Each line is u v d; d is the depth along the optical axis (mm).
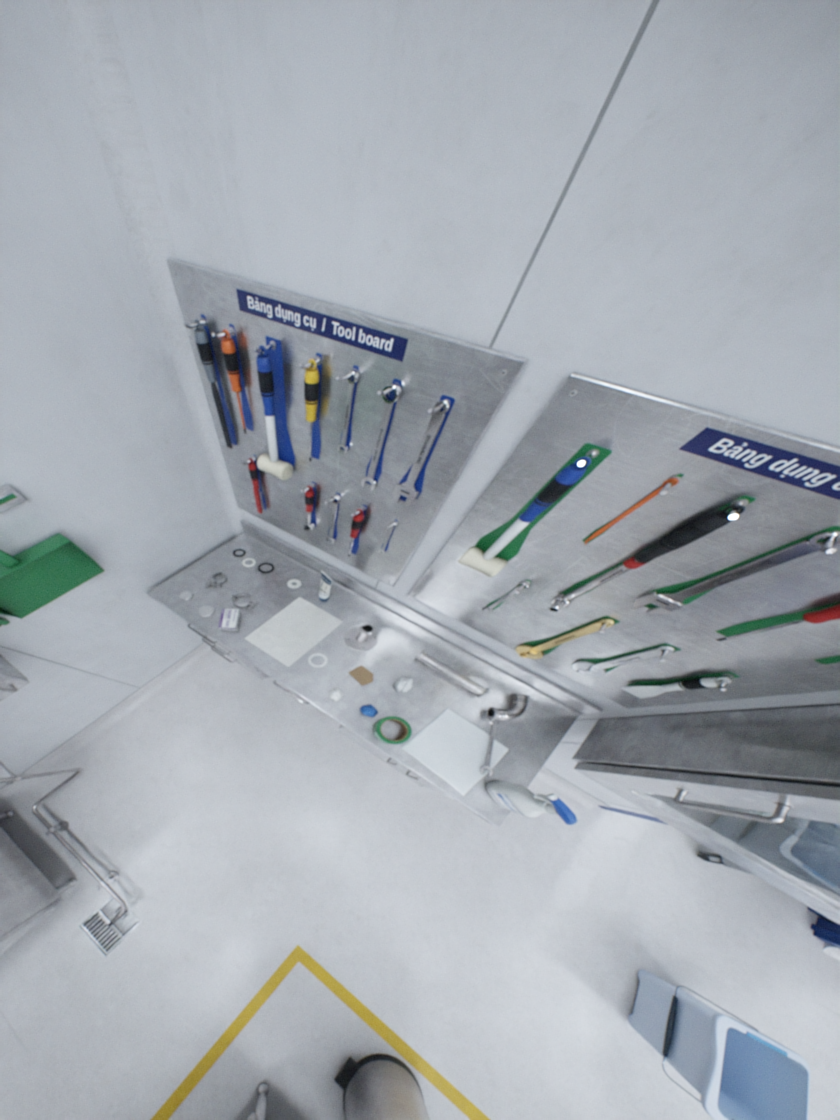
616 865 1574
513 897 1517
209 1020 1332
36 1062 1278
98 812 1673
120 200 534
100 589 1121
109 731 1859
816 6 214
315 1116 1217
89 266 564
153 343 708
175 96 424
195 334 670
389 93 332
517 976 1393
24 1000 1357
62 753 1787
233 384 724
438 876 1553
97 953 1425
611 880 1547
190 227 543
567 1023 1329
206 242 548
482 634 1024
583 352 402
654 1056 1288
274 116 389
